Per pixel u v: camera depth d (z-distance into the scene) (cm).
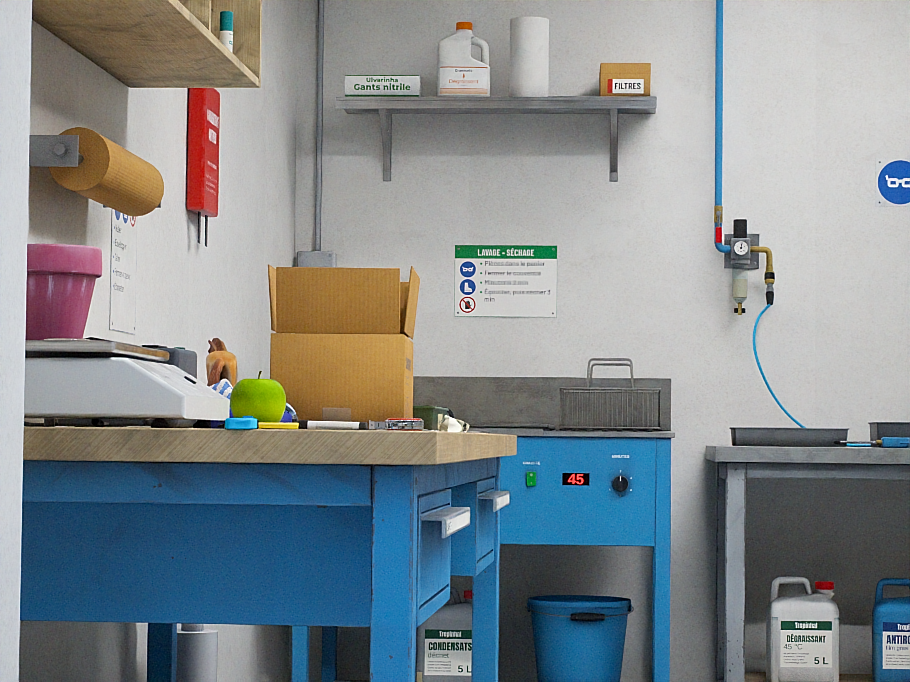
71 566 274.8
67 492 264.6
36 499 264.9
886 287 630.9
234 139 546.2
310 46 647.1
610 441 569.3
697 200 636.2
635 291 636.4
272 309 361.2
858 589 627.7
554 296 637.9
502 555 636.0
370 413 358.6
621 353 636.0
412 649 260.9
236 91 548.4
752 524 630.8
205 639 443.5
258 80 427.4
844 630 627.5
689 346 634.5
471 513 374.2
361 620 271.7
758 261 633.5
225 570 273.3
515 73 620.2
